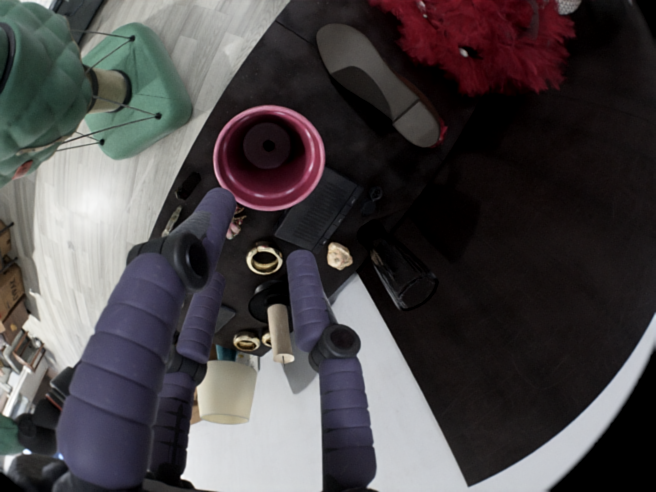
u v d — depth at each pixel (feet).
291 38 1.120
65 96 0.936
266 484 1.024
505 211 1.037
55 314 4.393
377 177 1.487
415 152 1.452
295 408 1.598
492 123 1.343
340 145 1.381
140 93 2.384
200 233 0.196
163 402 0.167
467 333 0.894
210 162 1.331
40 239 3.476
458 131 1.428
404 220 1.808
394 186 1.528
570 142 0.691
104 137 2.500
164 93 2.437
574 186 0.629
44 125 0.850
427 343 1.069
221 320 1.797
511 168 1.089
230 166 1.074
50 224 3.393
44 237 3.474
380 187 1.518
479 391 0.616
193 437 2.476
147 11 2.414
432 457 0.529
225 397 1.460
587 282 0.402
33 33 0.594
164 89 2.429
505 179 1.110
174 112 2.590
